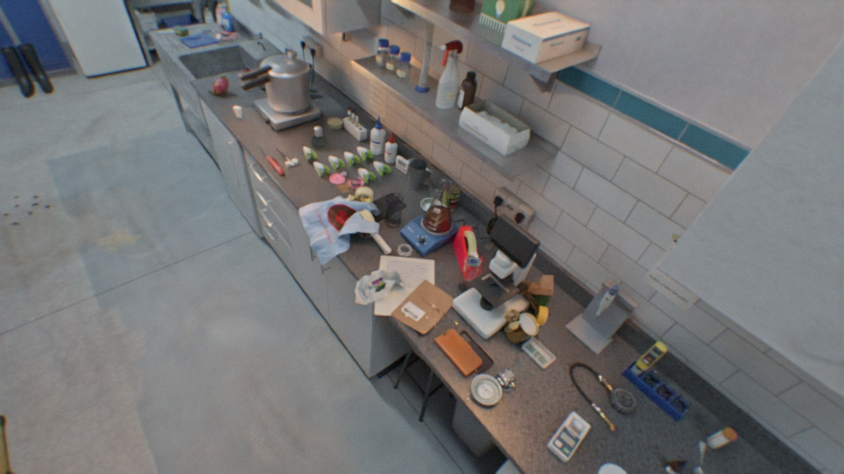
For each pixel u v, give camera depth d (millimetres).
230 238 2844
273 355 2286
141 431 1961
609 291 1306
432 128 1901
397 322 1463
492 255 1730
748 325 868
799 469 1188
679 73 1044
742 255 823
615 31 1122
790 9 845
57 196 2966
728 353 1237
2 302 2355
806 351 803
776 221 756
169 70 3040
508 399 1306
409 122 2021
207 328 2362
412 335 1433
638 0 1050
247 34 3166
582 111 1291
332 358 2306
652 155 1178
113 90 4008
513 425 1252
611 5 1104
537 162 1387
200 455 1915
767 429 1237
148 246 2730
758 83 932
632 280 1395
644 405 1335
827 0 801
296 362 2270
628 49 1115
